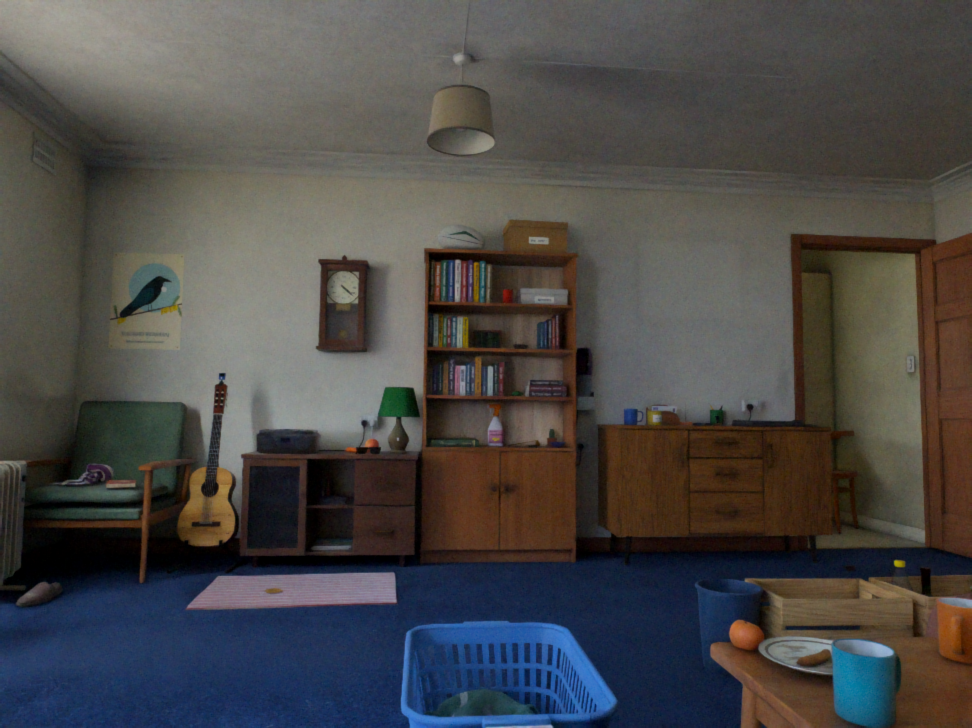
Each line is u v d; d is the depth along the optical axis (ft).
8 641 8.087
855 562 13.255
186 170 13.895
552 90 10.987
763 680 3.521
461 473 12.855
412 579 11.499
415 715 4.274
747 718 3.920
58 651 7.784
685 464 12.754
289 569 12.108
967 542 13.681
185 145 13.412
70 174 12.993
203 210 13.866
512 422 14.027
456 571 12.134
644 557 13.545
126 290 13.603
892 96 11.000
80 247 13.438
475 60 10.086
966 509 13.776
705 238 14.798
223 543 12.082
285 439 12.476
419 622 9.111
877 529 17.003
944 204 15.054
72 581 11.002
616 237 14.616
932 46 9.502
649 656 7.909
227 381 13.654
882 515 16.902
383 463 12.357
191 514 12.136
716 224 14.845
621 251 14.603
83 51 9.927
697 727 6.091
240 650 7.929
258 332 13.782
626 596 10.567
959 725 3.007
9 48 9.852
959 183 14.483
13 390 11.311
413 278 14.152
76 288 13.317
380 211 14.195
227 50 9.875
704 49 9.693
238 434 13.596
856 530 17.121
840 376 18.740
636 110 11.662
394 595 10.377
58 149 12.544
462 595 10.514
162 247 13.736
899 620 7.267
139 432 12.833
